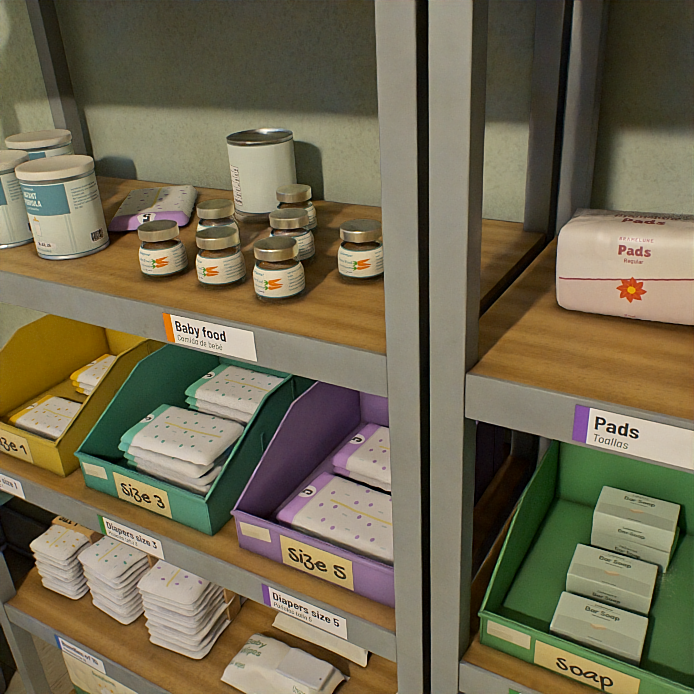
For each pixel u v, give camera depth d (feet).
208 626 4.350
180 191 4.023
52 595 4.870
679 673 2.650
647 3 2.874
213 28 3.937
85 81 4.576
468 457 2.368
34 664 5.151
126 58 4.330
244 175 3.542
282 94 3.892
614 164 3.190
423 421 2.370
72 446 3.937
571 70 2.933
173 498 3.488
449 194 1.957
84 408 3.960
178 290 2.913
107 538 4.699
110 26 4.290
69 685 6.324
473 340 2.192
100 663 4.418
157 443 3.672
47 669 6.485
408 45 1.842
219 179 4.360
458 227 1.985
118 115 4.556
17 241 3.517
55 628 4.618
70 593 4.802
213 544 3.409
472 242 2.026
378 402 4.100
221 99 4.107
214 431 3.729
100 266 3.211
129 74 4.371
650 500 3.167
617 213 2.488
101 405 4.063
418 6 1.807
